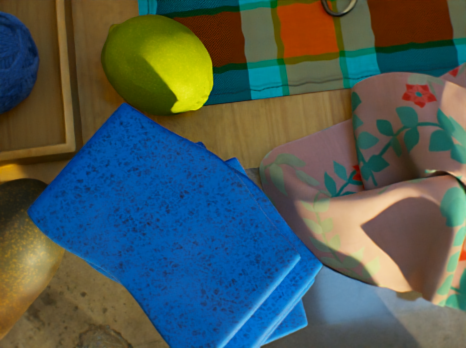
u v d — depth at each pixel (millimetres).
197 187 353
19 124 549
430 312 525
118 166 355
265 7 561
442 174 491
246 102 552
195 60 503
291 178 513
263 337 370
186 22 561
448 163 477
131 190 353
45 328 529
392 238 503
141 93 501
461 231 478
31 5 562
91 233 351
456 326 523
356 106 527
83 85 556
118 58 499
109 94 555
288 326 447
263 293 345
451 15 558
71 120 523
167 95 501
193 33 521
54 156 530
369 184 523
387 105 512
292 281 372
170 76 495
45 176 547
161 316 345
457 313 524
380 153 523
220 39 559
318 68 554
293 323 448
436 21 558
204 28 560
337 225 497
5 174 548
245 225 350
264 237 349
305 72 554
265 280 346
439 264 477
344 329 525
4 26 504
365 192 491
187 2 563
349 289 529
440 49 554
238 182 353
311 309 527
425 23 557
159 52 494
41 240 474
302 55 556
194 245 349
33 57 527
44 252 477
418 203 487
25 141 547
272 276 346
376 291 528
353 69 553
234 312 344
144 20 506
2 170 548
